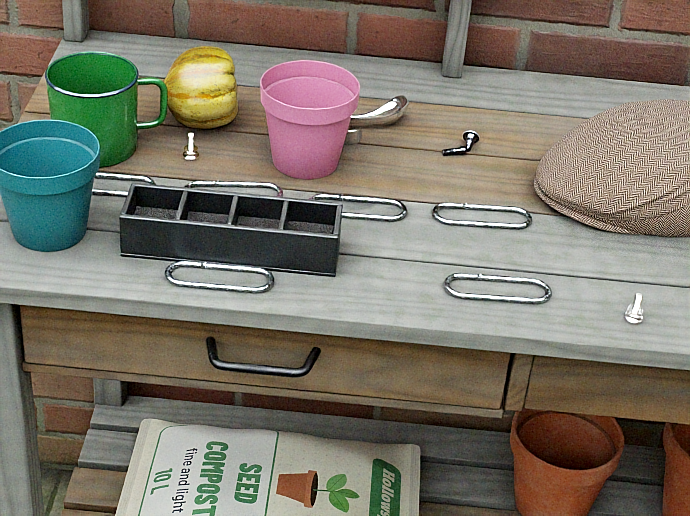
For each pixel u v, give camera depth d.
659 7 1.673
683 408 1.370
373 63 1.708
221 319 1.291
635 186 1.399
